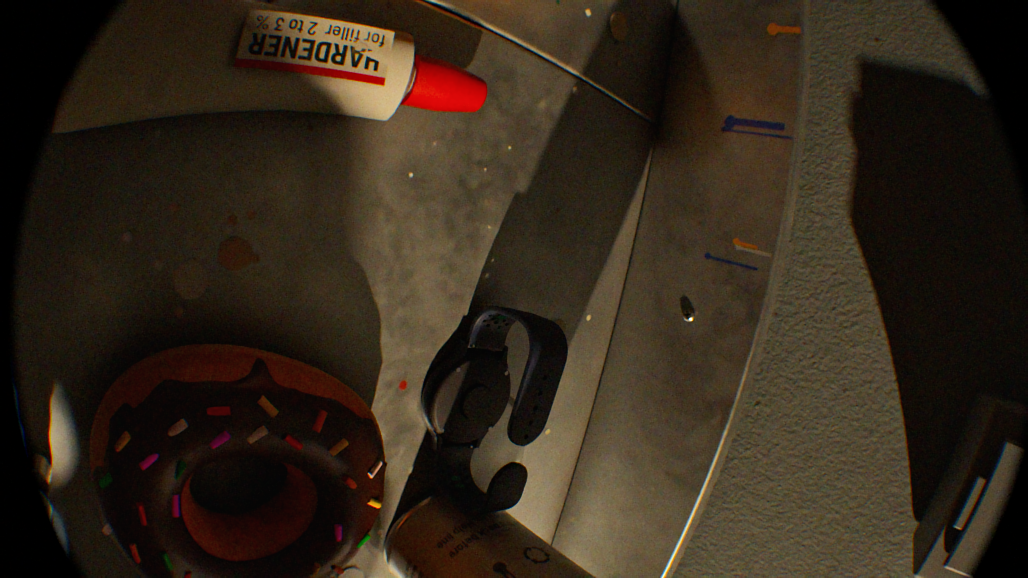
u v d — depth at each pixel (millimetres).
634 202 247
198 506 107
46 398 77
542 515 273
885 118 169
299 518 126
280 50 89
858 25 169
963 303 144
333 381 132
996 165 122
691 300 229
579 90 195
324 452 118
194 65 79
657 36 223
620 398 259
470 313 190
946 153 145
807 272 209
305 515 126
